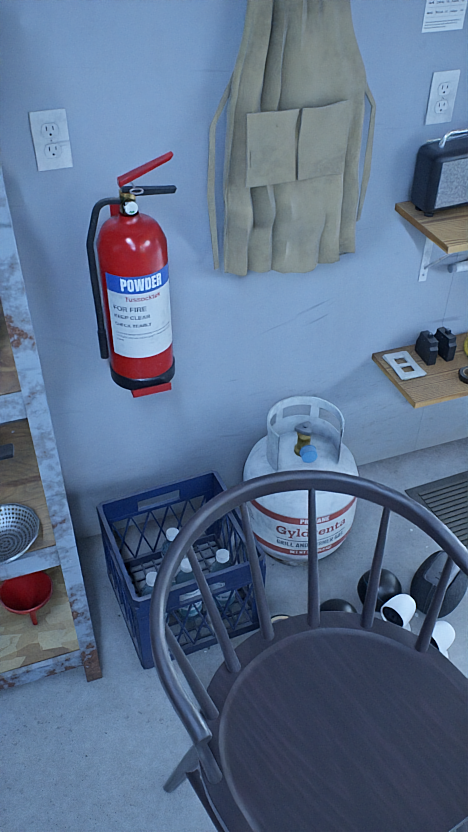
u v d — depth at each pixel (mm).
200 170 1610
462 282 2083
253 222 1658
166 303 1612
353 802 1189
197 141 1568
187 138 1556
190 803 1626
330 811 1178
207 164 1607
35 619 1811
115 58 1412
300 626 1440
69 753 1708
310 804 1186
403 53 1606
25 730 1748
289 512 1904
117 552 1794
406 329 2120
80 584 1605
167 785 1615
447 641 1812
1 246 1084
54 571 1949
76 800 1630
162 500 2206
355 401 2231
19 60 1358
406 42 1593
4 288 1126
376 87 1632
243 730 1283
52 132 1450
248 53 1439
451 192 1737
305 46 1457
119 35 1390
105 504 1915
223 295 1831
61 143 1470
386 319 2069
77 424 1921
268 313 1913
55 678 1849
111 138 1502
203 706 1268
